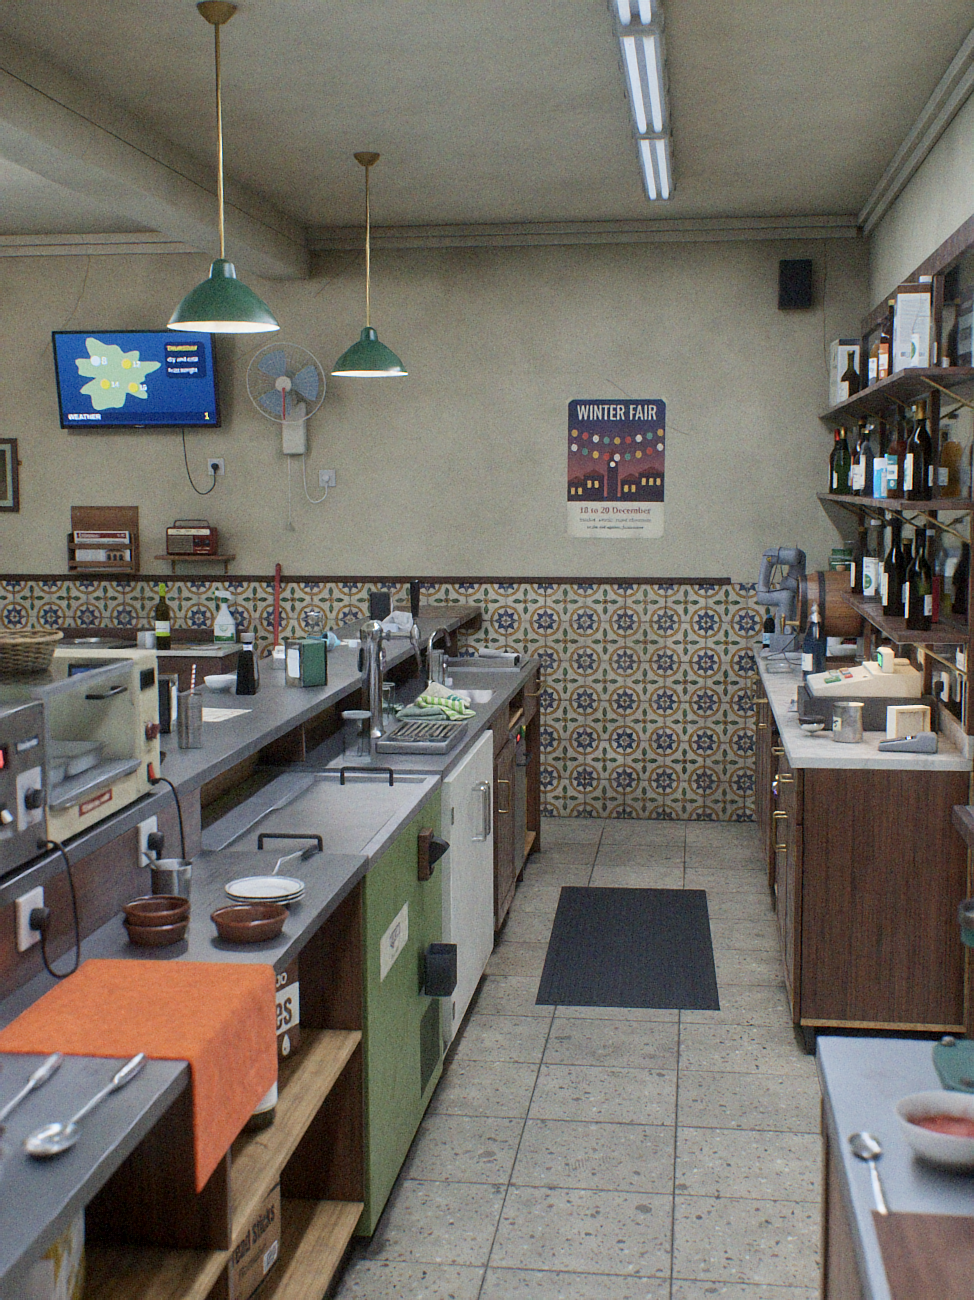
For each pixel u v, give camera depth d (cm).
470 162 616.5
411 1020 396.7
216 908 297.8
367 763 449.2
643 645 781.4
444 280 775.5
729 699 778.6
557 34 440.0
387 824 376.5
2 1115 198.7
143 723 307.7
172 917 273.9
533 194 686.1
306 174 639.7
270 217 709.6
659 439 769.7
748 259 755.5
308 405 791.0
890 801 456.3
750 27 434.2
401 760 453.8
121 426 793.2
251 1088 248.0
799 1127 415.0
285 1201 346.9
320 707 450.6
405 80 489.9
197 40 445.1
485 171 634.6
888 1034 484.1
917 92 508.4
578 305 768.3
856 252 748.6
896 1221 171.5
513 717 632.8
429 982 404.9
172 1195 245.2
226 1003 241.7
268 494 798.4
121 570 805.0
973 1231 169.3
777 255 753.5
